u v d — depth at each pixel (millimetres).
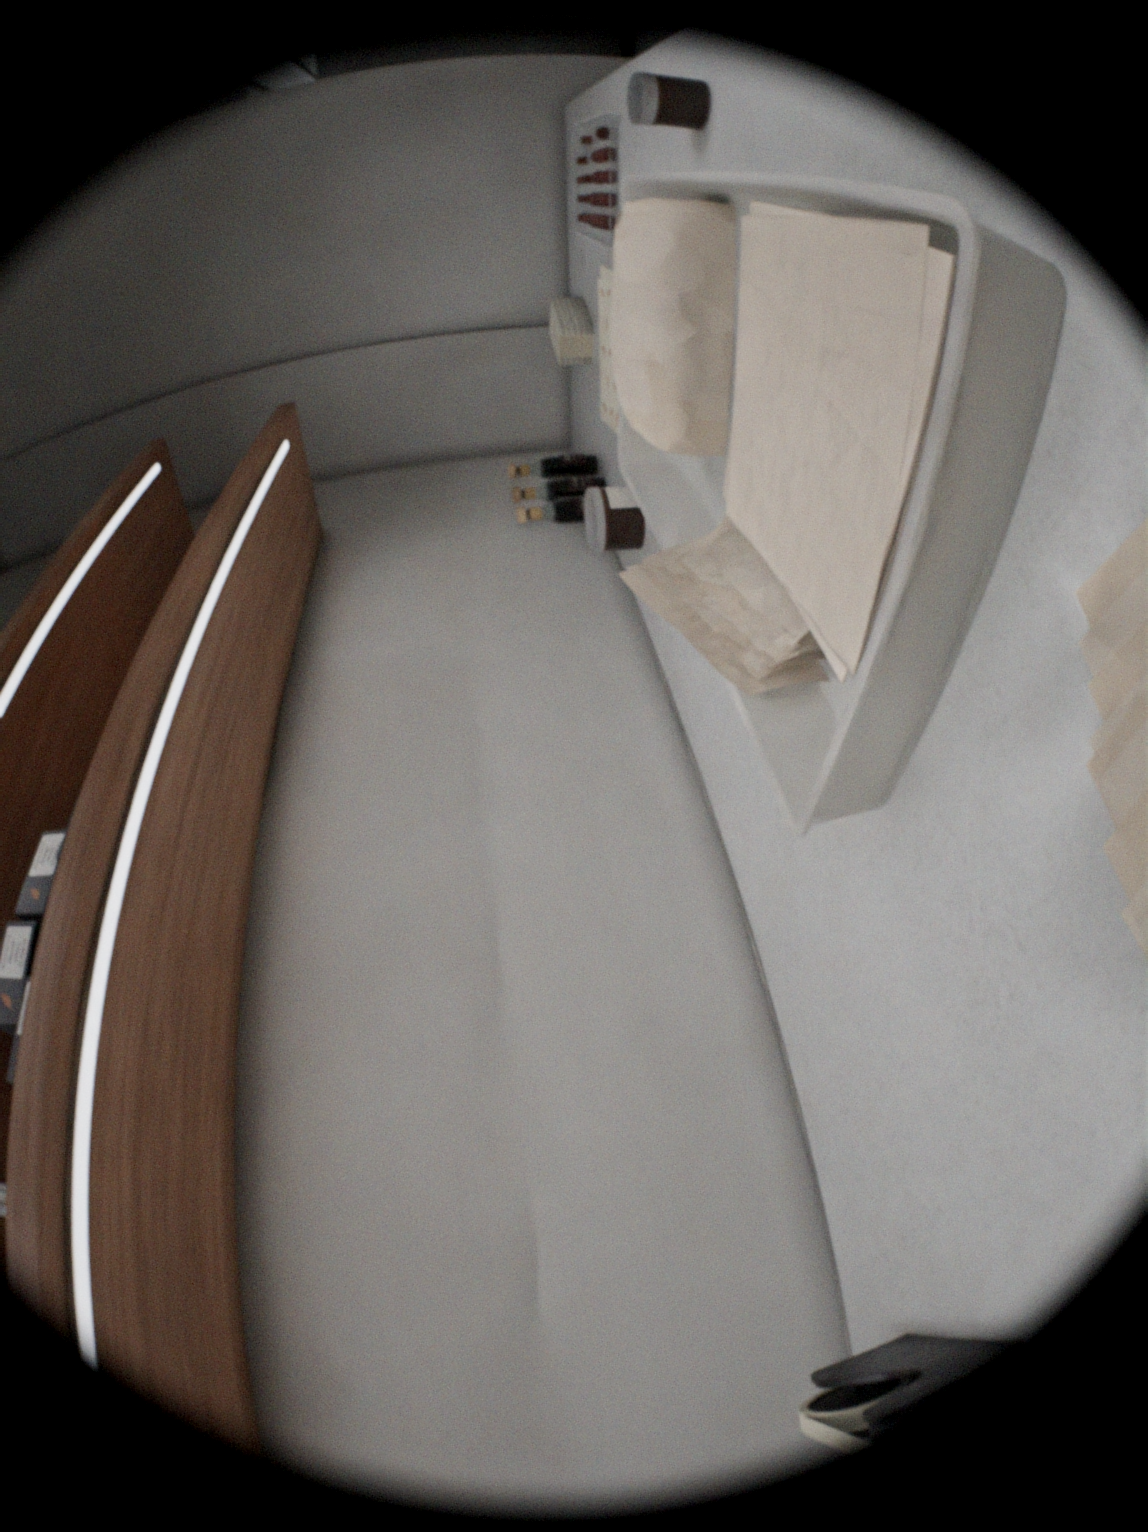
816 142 294
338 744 999
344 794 935
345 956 772
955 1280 300
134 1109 437
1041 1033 270
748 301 381
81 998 407
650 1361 455
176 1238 422
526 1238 555
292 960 767
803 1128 609
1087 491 207
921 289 206
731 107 374
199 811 700
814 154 304
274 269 1186
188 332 1251
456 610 1206
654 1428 398
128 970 490
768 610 506
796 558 411
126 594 1038
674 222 468
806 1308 475
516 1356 465
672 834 877
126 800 536
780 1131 615
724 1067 670
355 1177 595
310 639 1172
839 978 540
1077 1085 232
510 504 1474
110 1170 370
